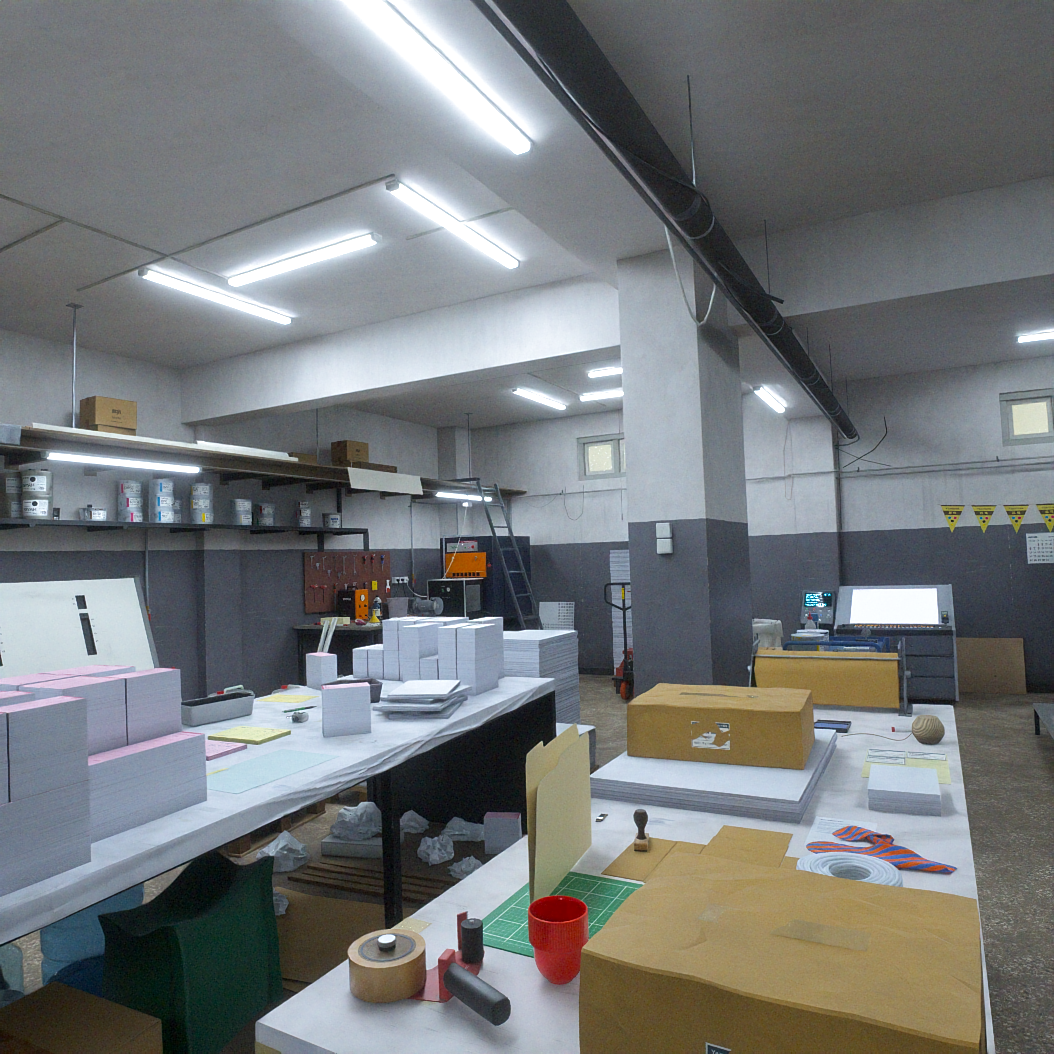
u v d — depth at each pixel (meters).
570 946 1.002
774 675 2.804
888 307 4.047
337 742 2.272
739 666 4.125
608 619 9.319
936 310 5.690
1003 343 6.676
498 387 7.909
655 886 0.912
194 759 1.702
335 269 4.561
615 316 4.676
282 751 2.172
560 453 9.708
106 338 5.712
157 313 5.204
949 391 7.573
